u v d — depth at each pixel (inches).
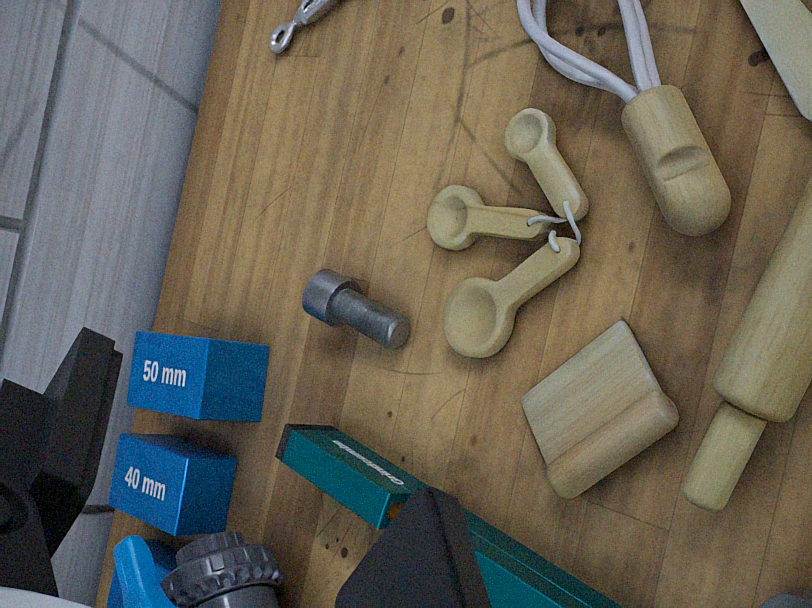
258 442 25.25
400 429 22.17
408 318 22.41
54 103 26.43
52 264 26.99
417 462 21.74
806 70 16.79
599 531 18.64
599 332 19.15
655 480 18.02
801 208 15.55
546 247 19.57
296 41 26.16
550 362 19.80
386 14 24.05
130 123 27.92
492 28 21.81
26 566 4.27
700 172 17.04
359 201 23.89
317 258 24.62
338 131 24.68
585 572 18.73
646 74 18.16
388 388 22.56
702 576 17.23
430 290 22.08
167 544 27.20
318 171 24.98
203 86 29.43
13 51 25.18
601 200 19.47
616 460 17.88
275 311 25.42
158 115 28.51
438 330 21.79
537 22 20.54
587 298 19.41
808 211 15.38
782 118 17.28
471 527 19.69
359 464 21.31
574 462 18.22
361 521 22.61
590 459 18.03
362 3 24.66
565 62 19.31
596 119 19.77
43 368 27.35
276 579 23.15
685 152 17.36
